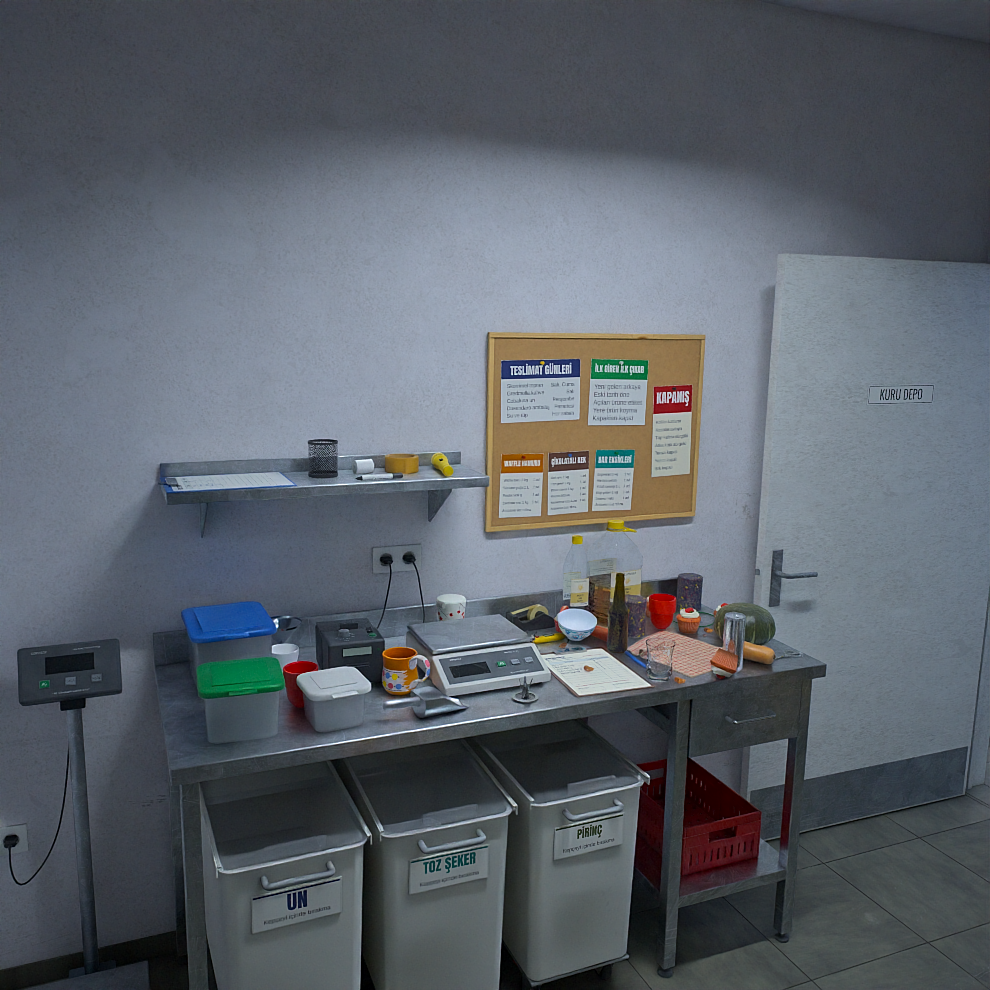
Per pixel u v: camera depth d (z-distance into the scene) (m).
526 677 2.419
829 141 3.124
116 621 2.501
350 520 2.706
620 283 2.912
